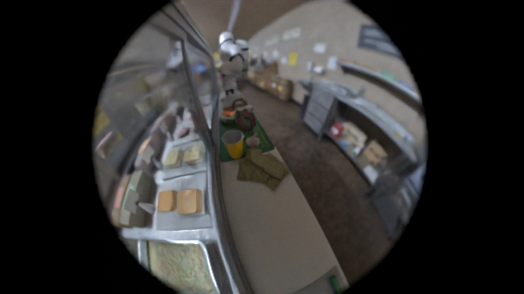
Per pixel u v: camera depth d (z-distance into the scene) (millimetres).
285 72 2810
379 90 661
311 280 81
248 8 1170
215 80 863
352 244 438
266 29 2579
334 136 1323
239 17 1650
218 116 614
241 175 319
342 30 643
